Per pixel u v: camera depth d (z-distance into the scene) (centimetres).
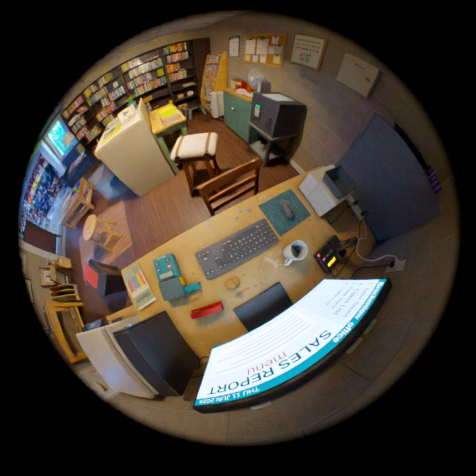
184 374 25.7
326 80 48.7
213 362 26.0
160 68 93.3
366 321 13.7
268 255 59.3
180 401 17.0
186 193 152.8
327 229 64.1
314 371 11.2
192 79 160.6
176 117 92.6
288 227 63.4
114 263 121.3
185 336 45.8
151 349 24.6
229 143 183.4
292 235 62.5
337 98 56.8
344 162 64.5
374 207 57.9
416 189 23.3
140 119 70.1
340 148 92.9
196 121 209.4
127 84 77.1
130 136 77.3
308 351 16.6
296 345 20.5
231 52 76.5
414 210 28.4
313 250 60.4
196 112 225.8
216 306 47.7
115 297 107.4
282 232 62.5
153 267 55.4
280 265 58.0
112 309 101.0
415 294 12.1
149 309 48.6
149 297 49.7
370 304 15.8
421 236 22.6
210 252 57.5
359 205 69.4
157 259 52.5
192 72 141.4
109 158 78.0
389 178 39.2
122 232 134.0
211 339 46.2
